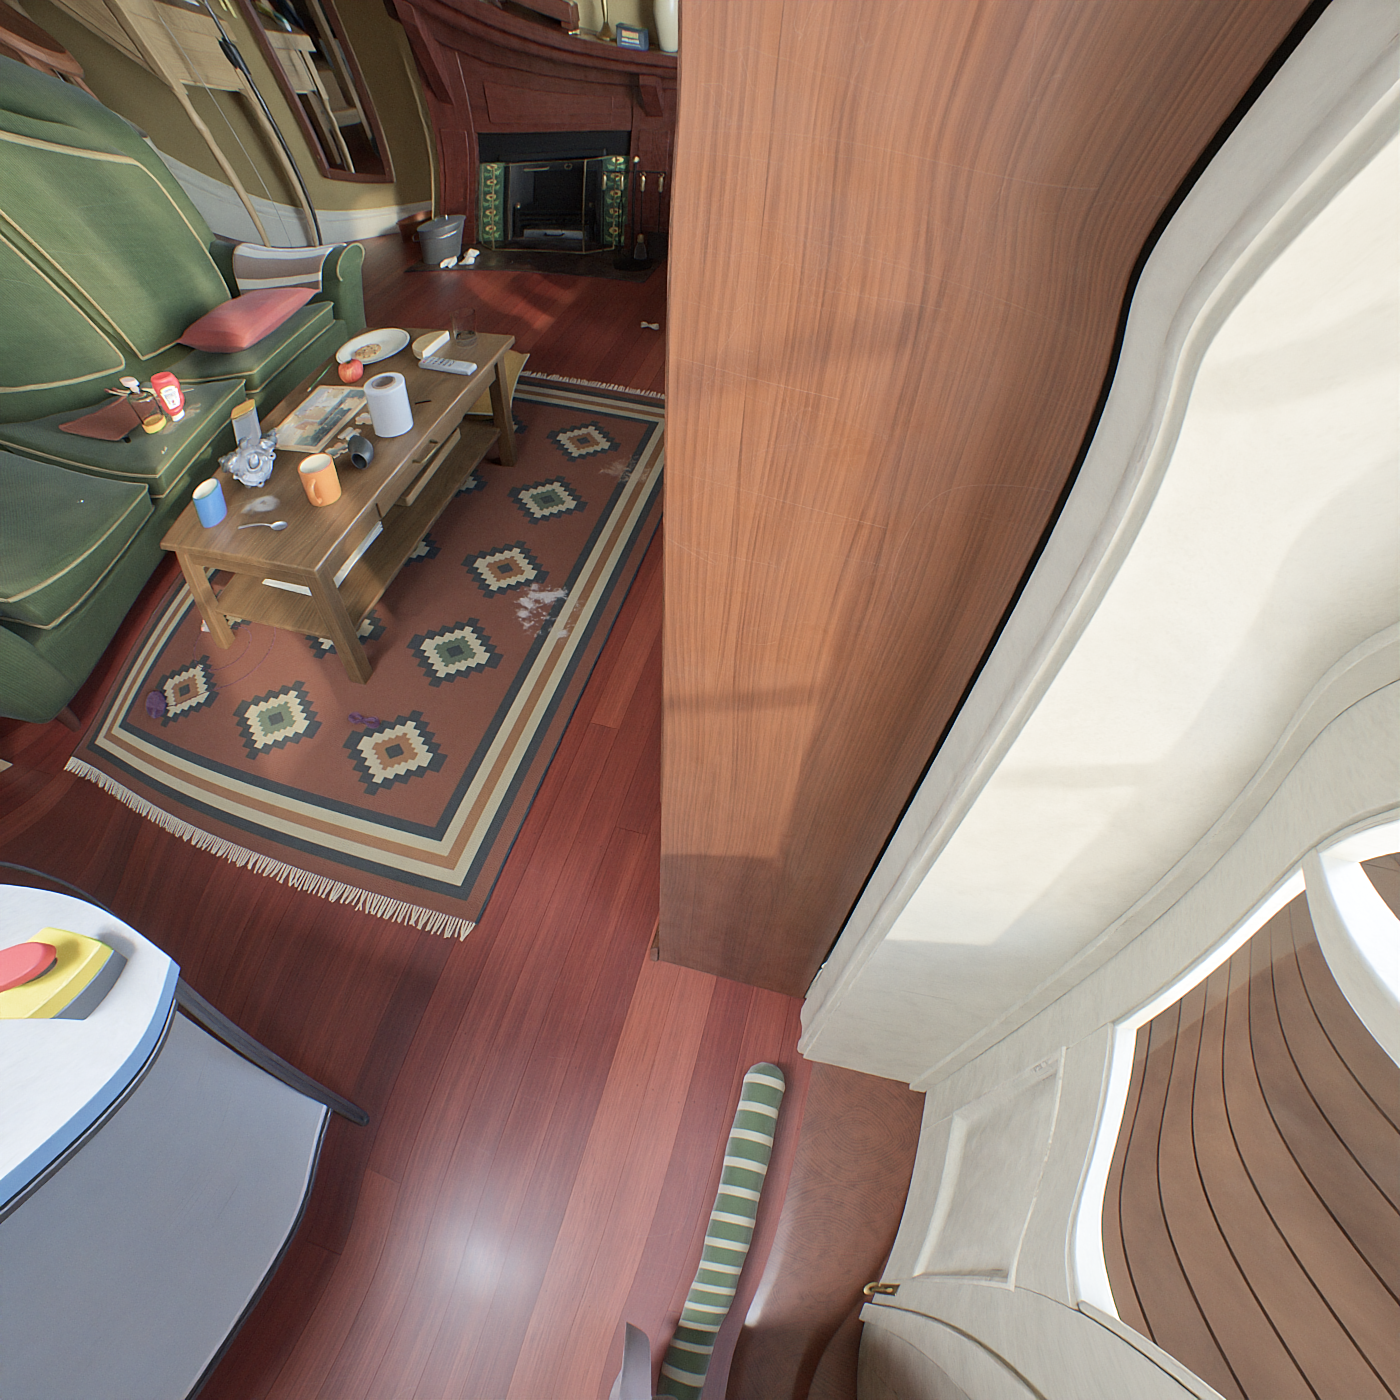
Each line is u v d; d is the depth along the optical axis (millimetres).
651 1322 1119
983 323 460
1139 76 332
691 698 843
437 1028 1443
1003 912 816
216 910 1540
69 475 1792
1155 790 600
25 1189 608
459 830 1690
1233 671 480
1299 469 344
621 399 2731
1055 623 517
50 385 1988
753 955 1395
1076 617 500
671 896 1282
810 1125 1370
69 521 1663
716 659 781
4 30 3447
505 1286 1142
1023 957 889
